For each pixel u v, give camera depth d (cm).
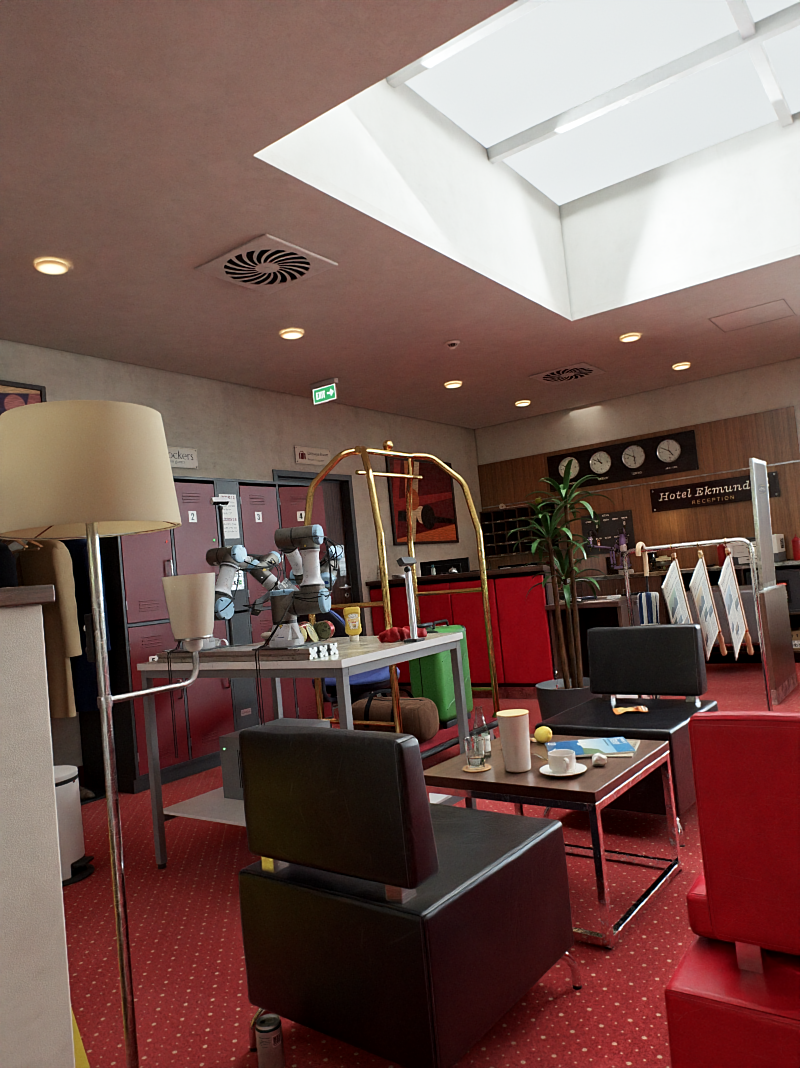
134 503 155.6
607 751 256.6
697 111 438.9
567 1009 189.8
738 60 396.1
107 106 255.6
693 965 144.5
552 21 354.1
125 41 226.8
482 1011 164.3
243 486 533.1
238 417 611.2
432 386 684.3
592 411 827.9
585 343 594.3
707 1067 133.7
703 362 693.0
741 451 737.8
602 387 755.6
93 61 233.8
